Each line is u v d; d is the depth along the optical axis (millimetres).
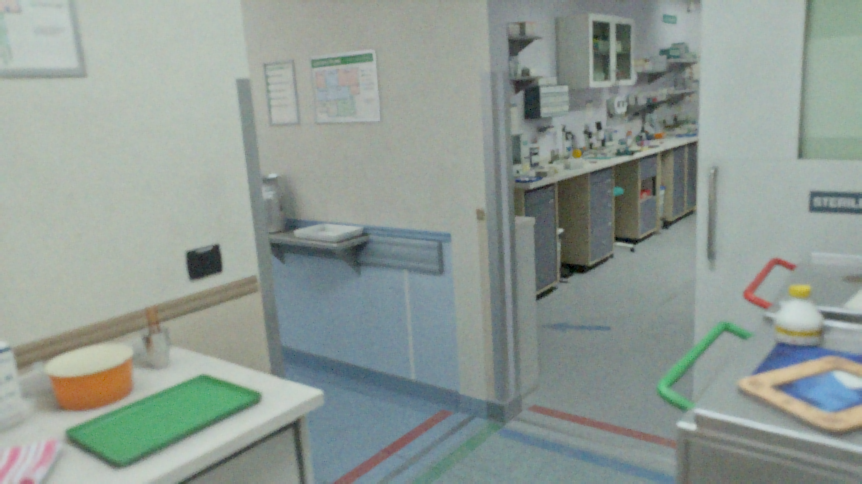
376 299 3481
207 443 1274
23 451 1249
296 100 3526
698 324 2409
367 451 2978
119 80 1667
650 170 6473
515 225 3184
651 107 7780
